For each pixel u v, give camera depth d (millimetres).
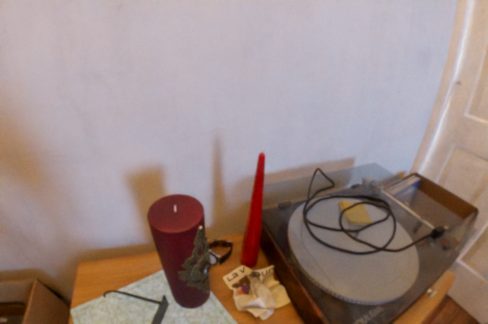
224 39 351
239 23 346
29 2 200
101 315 292
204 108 397
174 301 346
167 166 421
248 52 378
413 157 882
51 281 425
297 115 488
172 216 256
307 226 340
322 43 425
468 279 702
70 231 392
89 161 351
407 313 309
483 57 591
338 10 400
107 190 390
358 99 545
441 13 536
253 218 372
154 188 431
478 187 693
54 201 350
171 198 287
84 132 326
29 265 378
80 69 281
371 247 295
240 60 380
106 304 314
